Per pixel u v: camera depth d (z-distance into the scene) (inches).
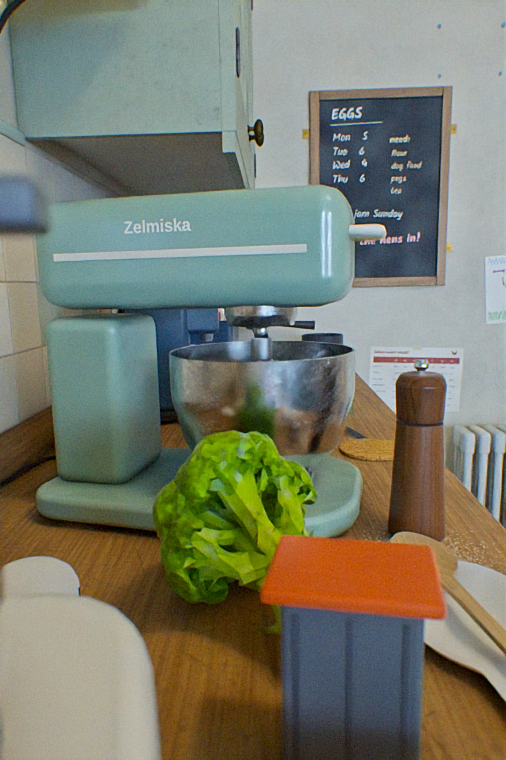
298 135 67.71
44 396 36.04
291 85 66.75
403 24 65.17
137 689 6.77
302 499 17.35
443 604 9.79
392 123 66.64
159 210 22.18
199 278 22.15
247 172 47.59
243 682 14.36
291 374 20.82
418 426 20.85
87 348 24.06
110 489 24.53
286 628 10.74
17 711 6.31
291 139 67.82
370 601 9.97
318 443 22.31
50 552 21.69
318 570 11.00
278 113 67.36
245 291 21.94
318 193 20.75
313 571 10.96
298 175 68.54
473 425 70.47
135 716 6.33
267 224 21.13
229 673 14.70
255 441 16.61
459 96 66.28
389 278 69.46
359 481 25.11
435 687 14.03
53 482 25.58
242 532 16.42
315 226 20.72
